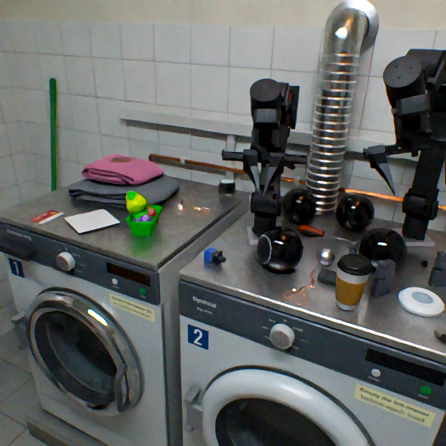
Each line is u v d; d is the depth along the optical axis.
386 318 0.787
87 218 1.149
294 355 0.861
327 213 1.229
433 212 1.016
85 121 1.709
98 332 1.083
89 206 1.245
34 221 1.132
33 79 1.753
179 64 1.408
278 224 1.169
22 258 1.128
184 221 1.167
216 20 1.296
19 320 1.277
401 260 0.909
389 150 0.713
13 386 1.795
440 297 0.858
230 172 1.448
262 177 1.021
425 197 1.012
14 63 1.768
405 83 0.653
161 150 1.585
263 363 0.910
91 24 1.510
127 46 1.475
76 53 1.593
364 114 1.195
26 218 1.151
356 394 0.823
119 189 1.228
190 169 1.557
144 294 1.000
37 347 1.280
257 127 0.754
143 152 1.630
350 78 1.061
